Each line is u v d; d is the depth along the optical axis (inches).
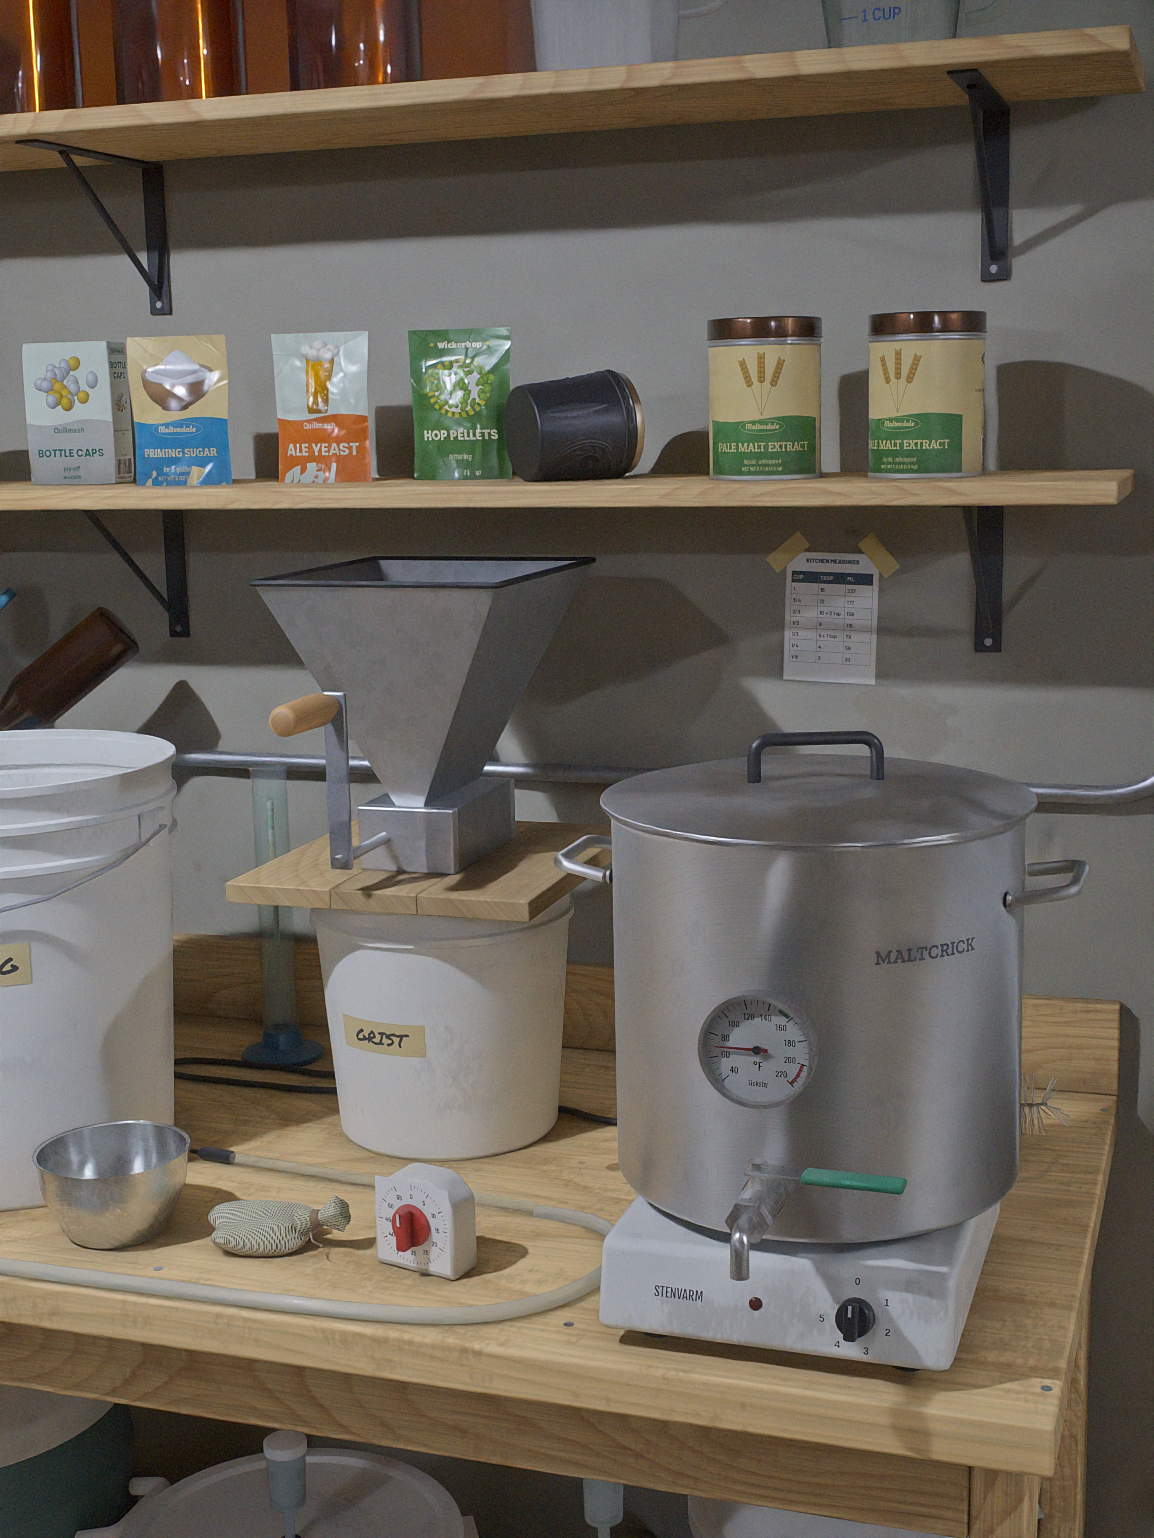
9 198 83.06
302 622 66.16
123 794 65.16
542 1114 70.69
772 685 76.19
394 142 75.37
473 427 73.12
